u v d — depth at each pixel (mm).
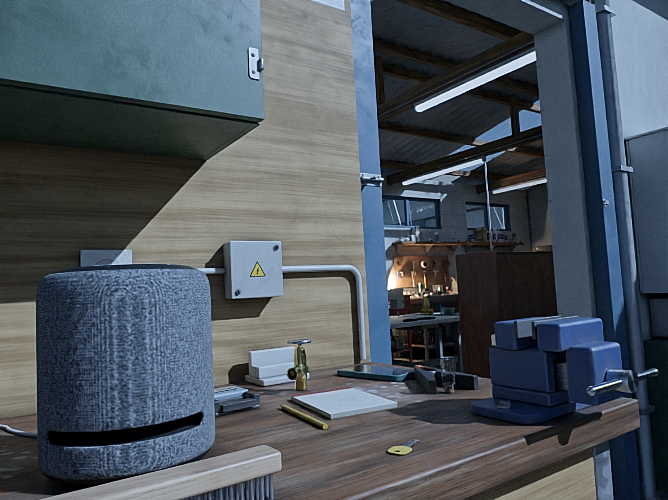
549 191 2200
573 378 607
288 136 1125
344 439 588
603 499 682
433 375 848
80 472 454
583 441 617
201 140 880
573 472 650
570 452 600
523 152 7843
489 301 3662
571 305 2117
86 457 455
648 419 2063
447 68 5064
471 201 8833
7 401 791
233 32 781
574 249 2106
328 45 1210
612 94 2161
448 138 6917
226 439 612
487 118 6690
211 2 765
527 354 657
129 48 690
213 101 752
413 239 7746
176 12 732
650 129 2493
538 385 643
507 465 536
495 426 607
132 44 693
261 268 1013
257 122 813
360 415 695
